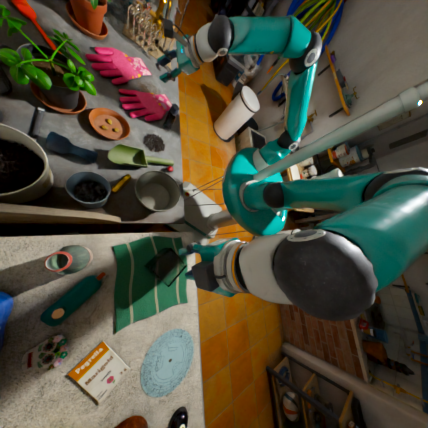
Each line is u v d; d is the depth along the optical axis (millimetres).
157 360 416
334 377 1522
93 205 399
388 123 1569
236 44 405
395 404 1214
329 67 1673
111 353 362
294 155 610
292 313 1981
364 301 94
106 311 376
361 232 118
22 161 344
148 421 380
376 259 115
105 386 345
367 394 1327
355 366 1461
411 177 205
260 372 1695
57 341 312
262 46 418
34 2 456
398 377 1413
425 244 126
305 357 1762
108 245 407
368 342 1470
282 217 886
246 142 2118
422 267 1971
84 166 444
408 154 2103
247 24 384
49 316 303
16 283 304
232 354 1534
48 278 331
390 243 113
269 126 2101
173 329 457
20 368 286
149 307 431
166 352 433
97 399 333
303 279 105
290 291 115
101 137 487
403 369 1314
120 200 481
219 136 2114
